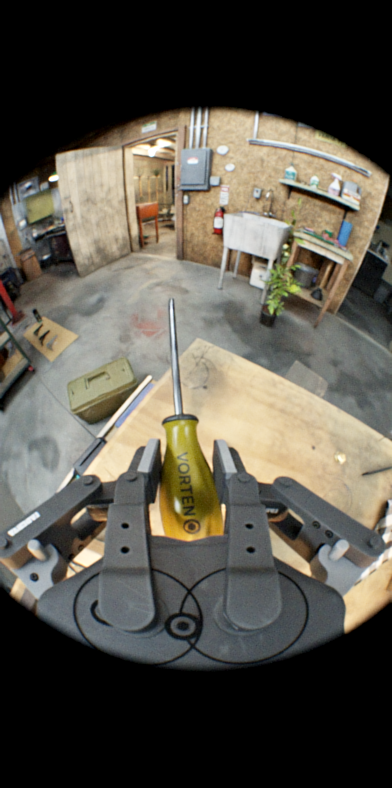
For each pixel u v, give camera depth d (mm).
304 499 63
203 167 1155
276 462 265
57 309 1799
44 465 905
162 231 3737
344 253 1031
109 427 474
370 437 285
